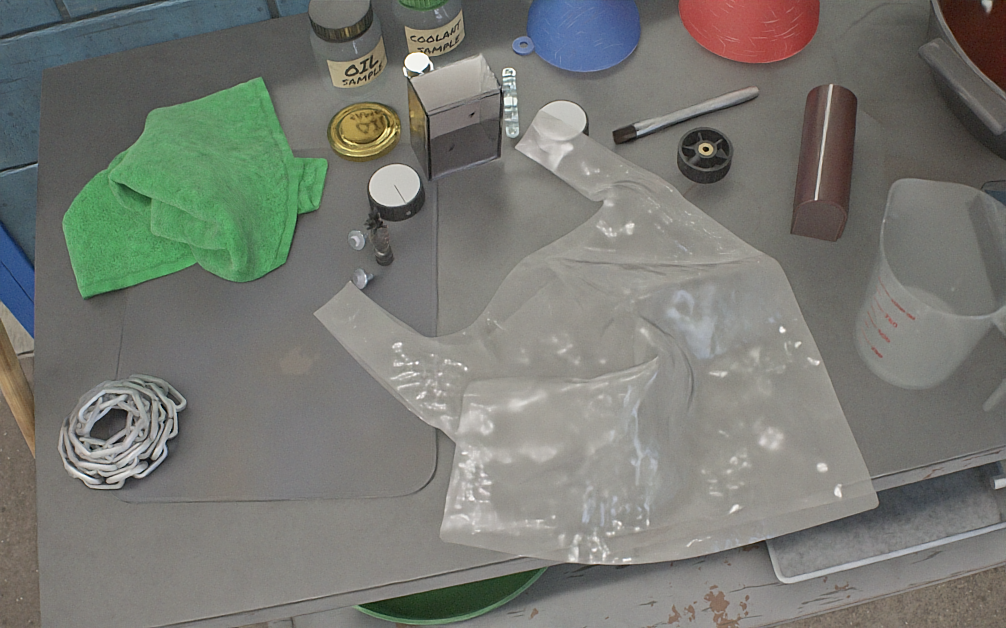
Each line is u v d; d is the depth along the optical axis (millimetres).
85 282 995
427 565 884
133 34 1127
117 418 942
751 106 1087
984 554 1540
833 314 980
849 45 1123
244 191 1003
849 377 952
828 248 1011
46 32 1094
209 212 959
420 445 926
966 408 936
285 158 1043
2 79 1133
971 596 1732
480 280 1003
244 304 991
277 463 921
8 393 919
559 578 1542
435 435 930
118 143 1084
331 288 997
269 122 1081
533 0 1135
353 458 922
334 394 949
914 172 1049
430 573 881
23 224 1349
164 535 898
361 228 1025
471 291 998
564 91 1099
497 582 1536
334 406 944
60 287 1009
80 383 963
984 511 1566
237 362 965
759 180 1047
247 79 1117
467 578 909
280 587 877
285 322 982
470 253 1016
